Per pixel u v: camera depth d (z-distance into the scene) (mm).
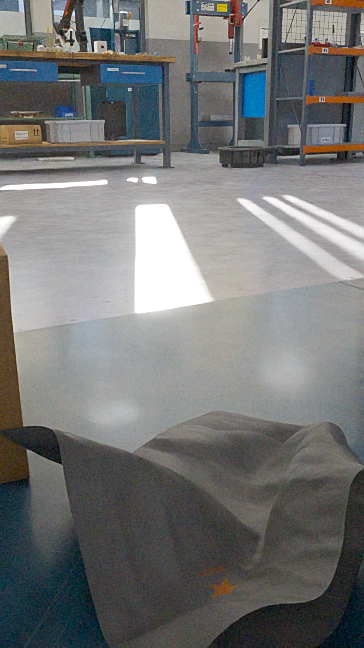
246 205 2905
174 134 7752
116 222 2464
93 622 253
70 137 4836
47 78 4582
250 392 462
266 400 449
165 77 5001
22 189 3700
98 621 253
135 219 2534
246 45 7865
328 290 733
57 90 6965
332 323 615
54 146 4756
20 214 2704
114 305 1356
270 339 573
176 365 514
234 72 7478
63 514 321
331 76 5665
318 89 5640
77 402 449
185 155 7053
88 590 270
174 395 458
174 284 1523
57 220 2530
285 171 4743
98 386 476
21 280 1579
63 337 585
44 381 486
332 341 566
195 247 1963
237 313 651
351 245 1962
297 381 480
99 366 514
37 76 4547
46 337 585
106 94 6650
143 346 559
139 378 489
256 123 7927
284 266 1695
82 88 7067
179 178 4290
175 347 555
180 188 3662
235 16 7168
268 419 420
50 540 302
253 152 5064
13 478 350
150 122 6959
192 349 550
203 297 1409
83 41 4740
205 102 7824
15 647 241
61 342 571
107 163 5879
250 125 8051
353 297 703
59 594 268
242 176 4379
